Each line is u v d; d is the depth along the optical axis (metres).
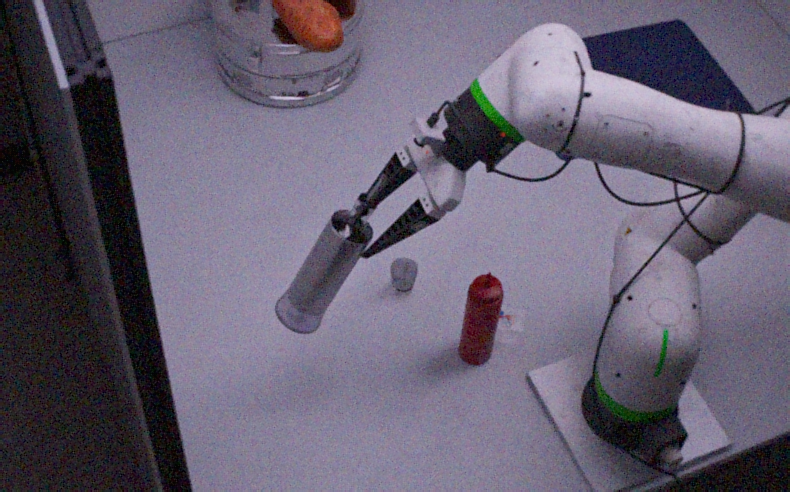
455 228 2.051
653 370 1.605
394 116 2.229
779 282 1.997
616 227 2.066
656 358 1.588
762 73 2.360
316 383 1.832
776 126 1.331
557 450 1.767
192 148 2.156
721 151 1.318
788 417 1.816
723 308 1.956
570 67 1.322
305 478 1.722
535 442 1.775
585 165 2.164
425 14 2.435
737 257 2.031
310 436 1.769
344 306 1.932
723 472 2.410
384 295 1.950
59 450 2.645
